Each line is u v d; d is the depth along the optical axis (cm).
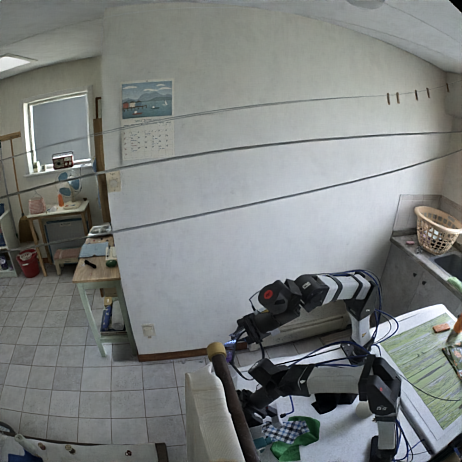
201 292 197.1
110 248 211.5
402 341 108.7
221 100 144.8
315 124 161.5
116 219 161.4
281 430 77.2
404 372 92.8
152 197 160.8
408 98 164.4
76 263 339.7
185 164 156.7
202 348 221.9
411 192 202.2
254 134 157.3
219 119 149.4
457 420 63.6
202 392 41.8
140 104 136.3
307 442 72.1
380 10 88.7
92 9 103.3
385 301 228.8
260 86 145.2
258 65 139.3
